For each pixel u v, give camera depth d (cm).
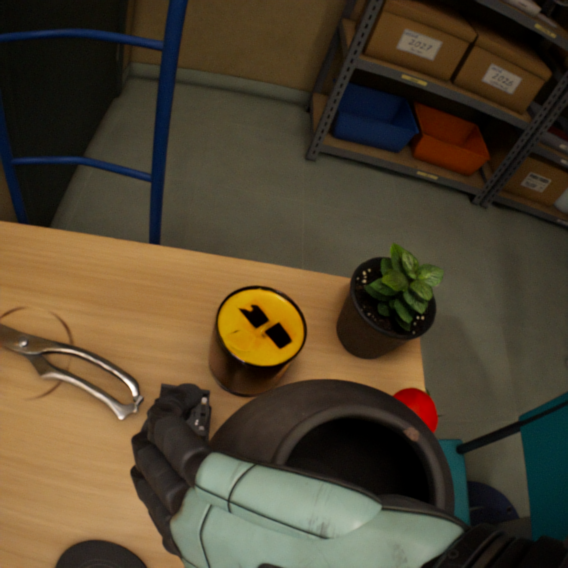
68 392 42.0
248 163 173.3
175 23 50.4
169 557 36.2
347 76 147.8
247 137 181.8
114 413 42.0
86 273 49.6
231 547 13.4
